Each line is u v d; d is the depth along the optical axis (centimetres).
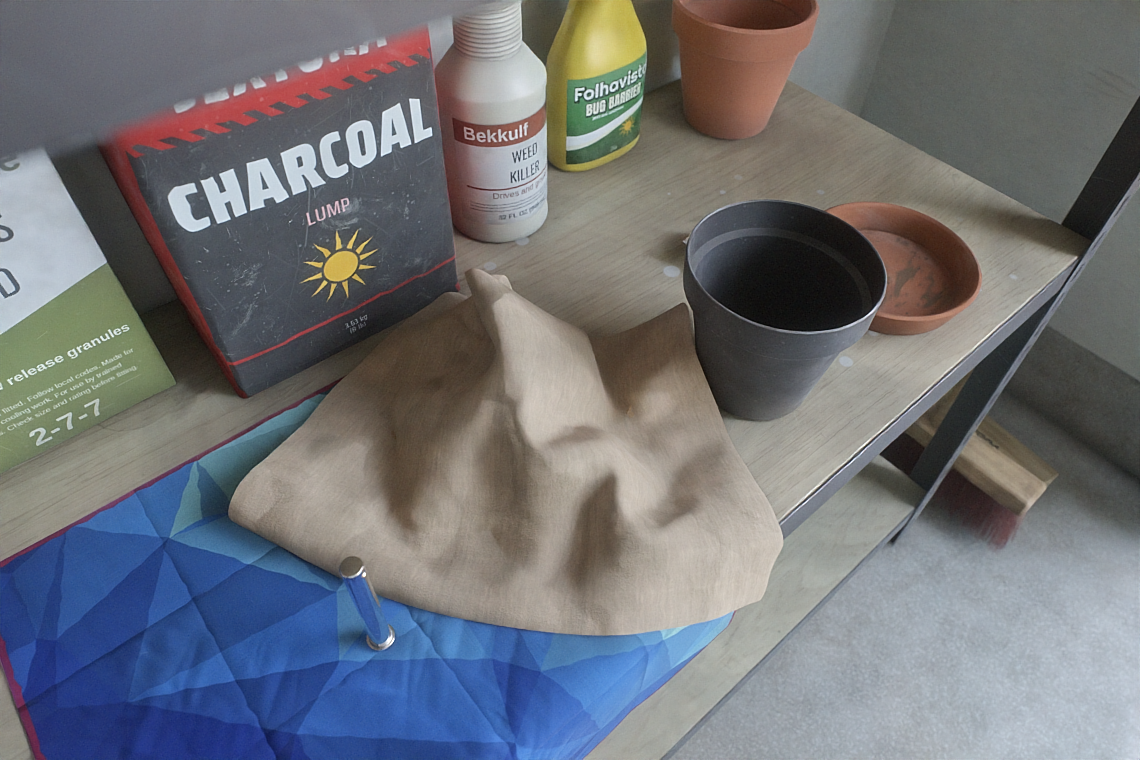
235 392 56.3
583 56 67.2
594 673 43.6
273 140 44.7
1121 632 102.0
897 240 69.4
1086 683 97.4
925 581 105.9
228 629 44.7
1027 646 100.3
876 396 58.2
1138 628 102.5
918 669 97.9
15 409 49.2
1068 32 97.8
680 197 73.8
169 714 41.5
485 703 42.3
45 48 8.8
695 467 52.9
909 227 69.3
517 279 65.4
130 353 52.6
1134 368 111.5
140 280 60.5
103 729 40.9
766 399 53.4
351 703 42.2
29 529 48.5
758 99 76.3
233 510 47.5
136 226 57.8
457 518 48.8
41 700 41.8
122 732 40.8
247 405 55.6
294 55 10.8
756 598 50.4
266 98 42.9
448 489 48.8
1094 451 121.7
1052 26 98.9
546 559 47.3
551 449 47.1
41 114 9.2
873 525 100.1
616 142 75.6
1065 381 120.3
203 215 44.8
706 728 92.3
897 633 100.9
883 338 62.3
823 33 105.2
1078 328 115.2
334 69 44.8
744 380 52.0
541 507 47.5
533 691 42.8
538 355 49.2
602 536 46.8
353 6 10.9
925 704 95.0
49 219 44.1
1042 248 70.7
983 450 107.4
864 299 51.8
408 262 57.9
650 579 45.6
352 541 46.7
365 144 49.1
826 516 100.7
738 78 73.8
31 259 44.7
